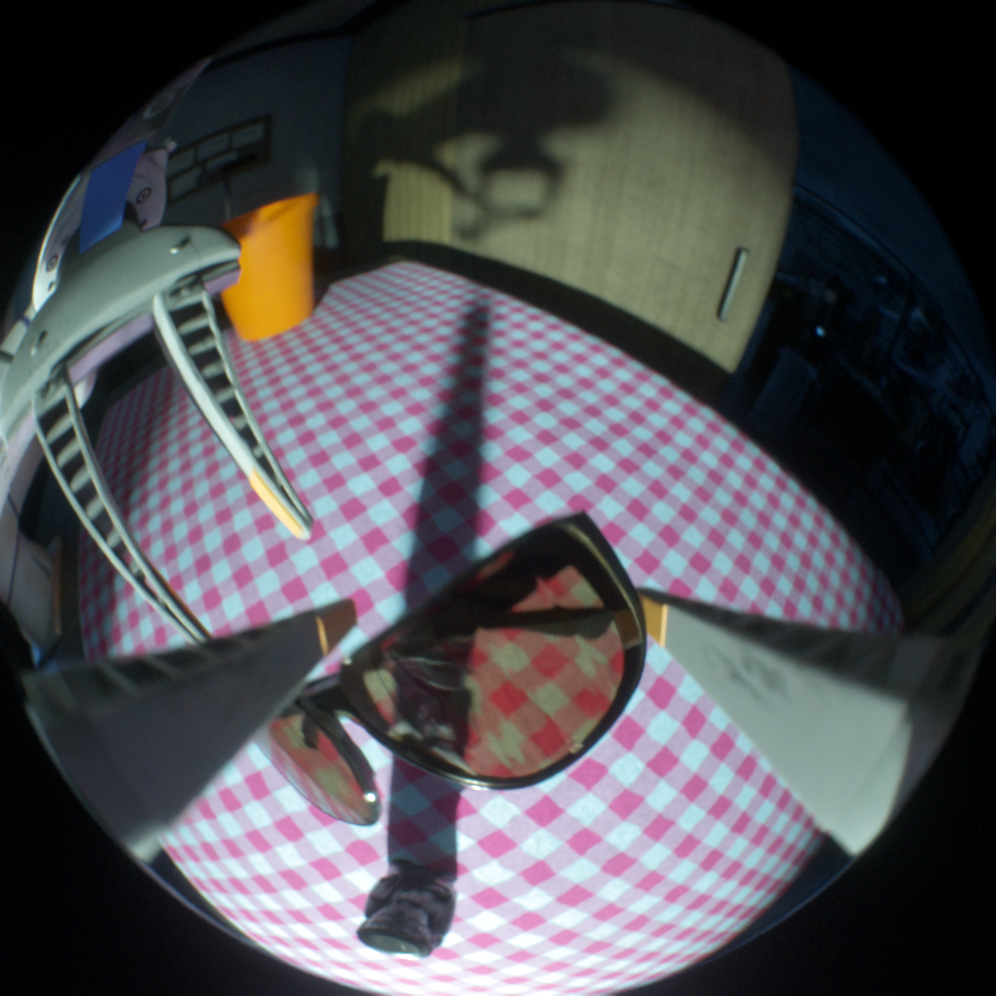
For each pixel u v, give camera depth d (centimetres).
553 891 11.7
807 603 27.8
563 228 86.4
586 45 27.4
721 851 11.4
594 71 36.7
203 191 92.1
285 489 8.6
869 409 112.3
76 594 18.4
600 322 98.2
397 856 13.6
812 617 26.5
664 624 7.2
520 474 37.1
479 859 14.2
